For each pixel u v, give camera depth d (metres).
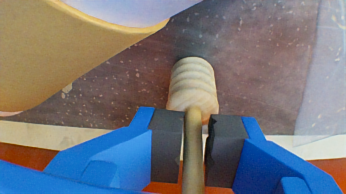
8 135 0.139
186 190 0.061
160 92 0.116
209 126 0.072
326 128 0.129
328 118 0.123
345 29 0.085
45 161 0.131
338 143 0.132
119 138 0.052
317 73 0.102
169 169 0.064
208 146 0.073
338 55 0.094
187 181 0.063
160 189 0.121
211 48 0.098
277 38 0.092
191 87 0.083
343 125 0.127
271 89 0.111
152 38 0.096
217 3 0.084
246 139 0.057
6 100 0.055
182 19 0.090
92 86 0.115
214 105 0.086
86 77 0.111
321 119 0.124
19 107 0.063
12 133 0.139
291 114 0.122
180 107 0.087
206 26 0.091
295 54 0.097
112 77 0.111
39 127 0.139
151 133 0.059
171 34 0.094
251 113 0.123
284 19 0.086
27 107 0.067
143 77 0.110
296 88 0.110
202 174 0.066
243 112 0.123
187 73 0.091
